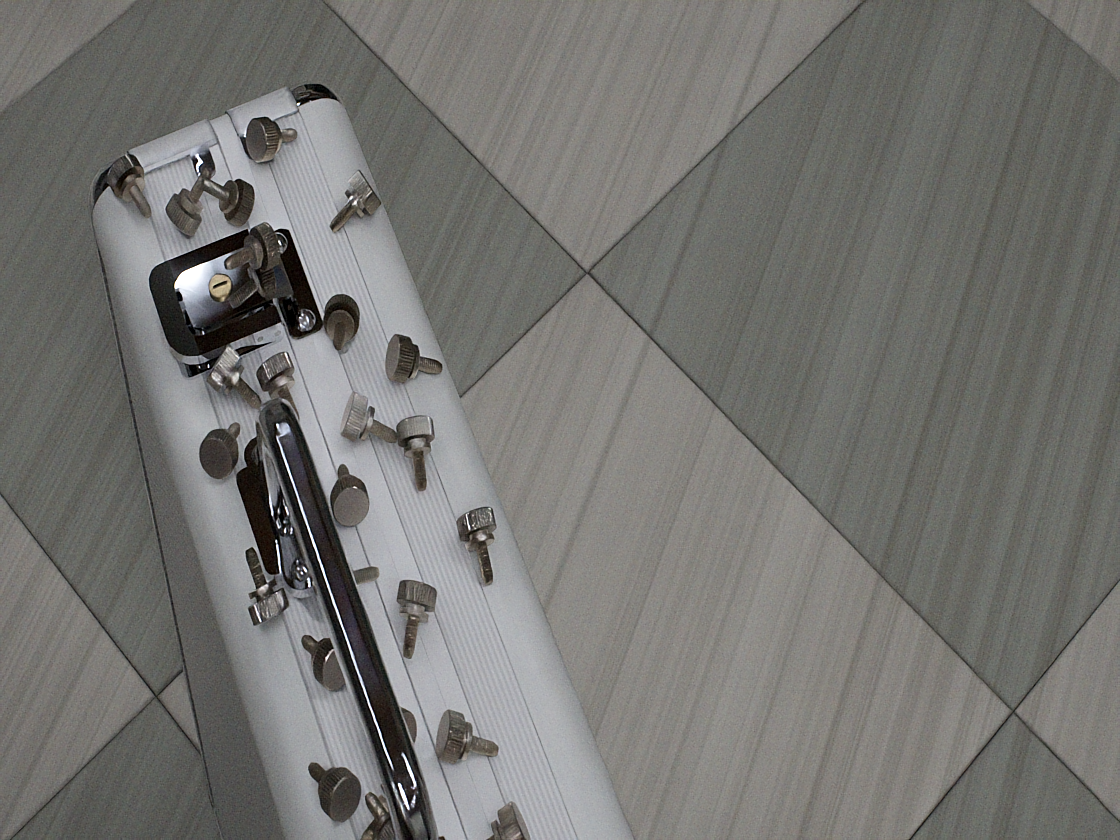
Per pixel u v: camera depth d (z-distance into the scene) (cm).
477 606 68.0
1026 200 124.4
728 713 109.1
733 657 110.6
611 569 113.0
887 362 119.1
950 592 112.4
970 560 113.3
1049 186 124.9
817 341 119.8
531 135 126.7
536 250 122.8
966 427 117.1
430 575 68.6
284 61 129.3
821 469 115.9
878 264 122.3
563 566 113.1
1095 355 119.4
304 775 65.3
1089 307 120.9
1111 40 130.1
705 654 110.7
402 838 59.2
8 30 130.5
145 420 78.6
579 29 130.5
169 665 110.4
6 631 111.3
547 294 121.4
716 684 109.9
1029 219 123.8
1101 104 127.8
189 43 130.0
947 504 114.9
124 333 77.2
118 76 128.8
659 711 109.1
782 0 131.6
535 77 128.7
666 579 112.7
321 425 71.1
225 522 69.4
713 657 110.6
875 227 123.5
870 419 117.4
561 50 129.7
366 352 72.6
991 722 108.8
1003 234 123.3
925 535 114.0
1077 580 112.7
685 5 131.4
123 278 74.4
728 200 124.4
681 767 107.7
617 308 120.8
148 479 86.2
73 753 108.1
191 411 71.4
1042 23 130.7
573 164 125.6
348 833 64.3
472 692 66.6
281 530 67.7
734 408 117.7
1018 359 119.2
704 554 113.4
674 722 108.9
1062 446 116.6
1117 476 115.7
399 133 126.8
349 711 66.3
